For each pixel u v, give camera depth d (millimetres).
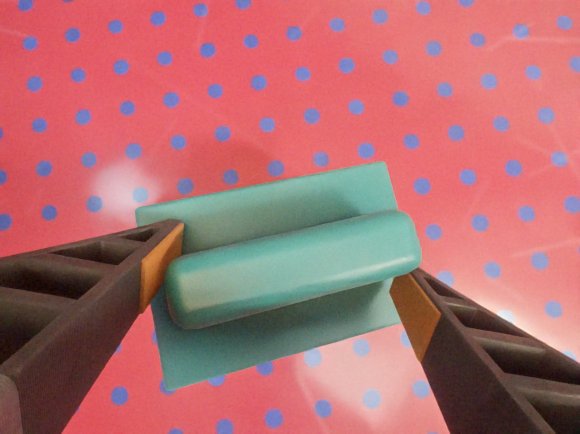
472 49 222
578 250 206
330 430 197
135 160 217
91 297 59
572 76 218
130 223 213
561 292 203
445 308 82
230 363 107
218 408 199
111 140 219
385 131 216
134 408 200
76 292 70
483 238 208
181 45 226
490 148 214
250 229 115
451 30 224
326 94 220
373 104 219
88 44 227
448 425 70
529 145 214
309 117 219
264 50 224
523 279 204
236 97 221
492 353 74
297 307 114
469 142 215
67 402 55
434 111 217
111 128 220
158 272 88
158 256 86
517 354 74
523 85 218
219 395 200
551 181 211
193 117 220
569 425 62
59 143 220
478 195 211
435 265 206
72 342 53
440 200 211
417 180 212
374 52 223
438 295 89
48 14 230
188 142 218
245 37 226
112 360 203
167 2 230
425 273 102
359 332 116
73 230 213
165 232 94
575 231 207
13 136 221
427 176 213
